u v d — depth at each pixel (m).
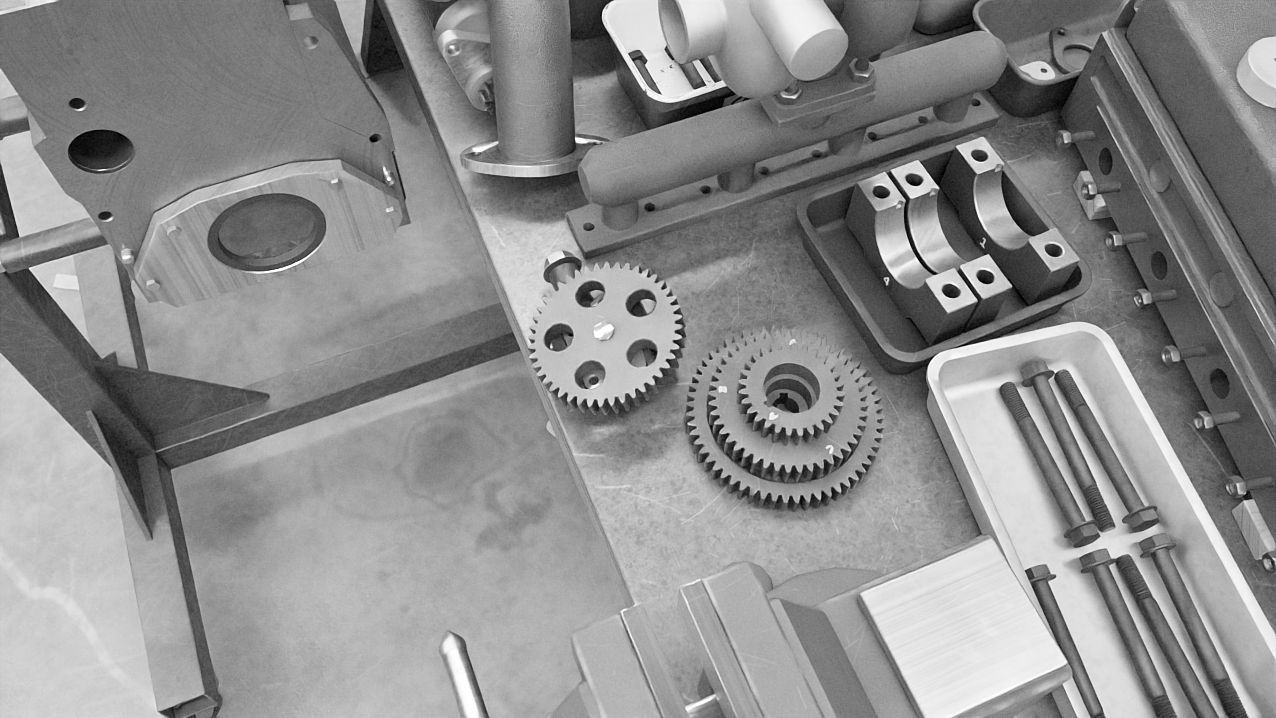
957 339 0.781
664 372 0.751
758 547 0.740
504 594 1.584
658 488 0.761
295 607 1.568
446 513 1.646
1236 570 0.692
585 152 0.872
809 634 0.554
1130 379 0.761
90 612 1.558
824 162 0.898
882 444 0.782
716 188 0.882
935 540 0.746
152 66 0.762
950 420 0.742
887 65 0.848
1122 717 0.685
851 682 0.573
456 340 1.607
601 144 0.889
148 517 1.457
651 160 0.799
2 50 0.707
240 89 0.808
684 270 0.855
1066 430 0.769
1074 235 0.881
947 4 0.951
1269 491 0.726
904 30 0.723
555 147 0.854
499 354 1.653
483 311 1.634
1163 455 0.733
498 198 0.887
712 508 0.754
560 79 0.831
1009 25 0.965
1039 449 0.763
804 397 0.777
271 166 0.883
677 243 0.868
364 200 0.939
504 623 1.563
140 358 1.609
